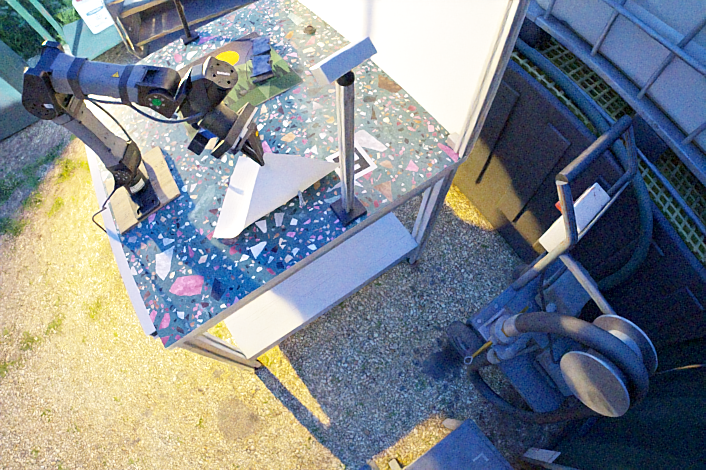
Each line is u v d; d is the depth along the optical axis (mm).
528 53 1062
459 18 682
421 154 934
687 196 919
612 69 907
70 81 481
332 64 453
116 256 803
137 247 812
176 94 593
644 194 867
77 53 1945
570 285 958
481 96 737
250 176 893
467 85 796
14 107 1792
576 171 613
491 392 1342
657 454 734
